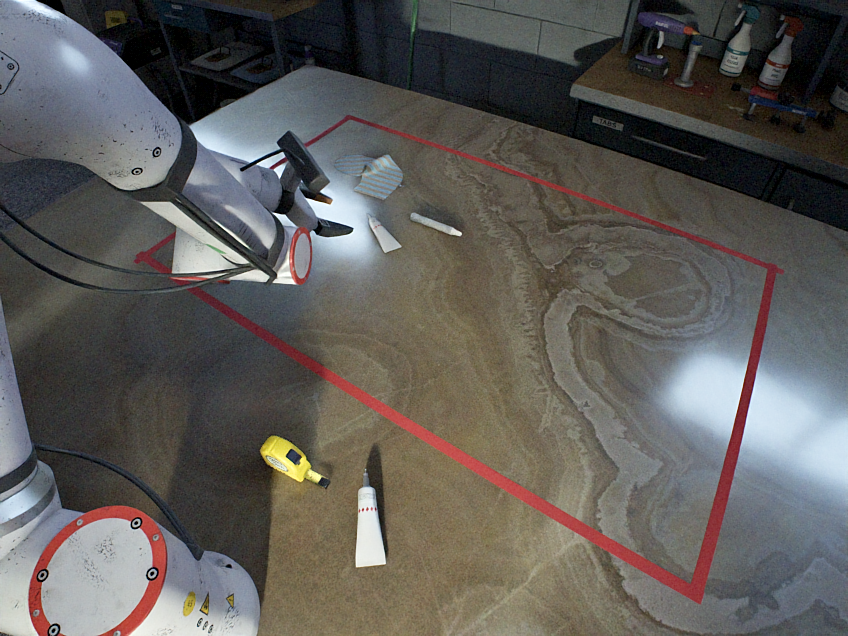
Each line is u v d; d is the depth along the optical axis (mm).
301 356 770
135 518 395
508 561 568
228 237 448
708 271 892
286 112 1317
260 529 593
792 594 530
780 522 587
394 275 889
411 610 533
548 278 881
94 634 335
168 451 661
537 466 647
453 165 1128
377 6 2320
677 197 1047
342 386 733
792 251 931
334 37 2593
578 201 1035
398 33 2356
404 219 996
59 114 283
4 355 373
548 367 753
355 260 916
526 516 603
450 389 729
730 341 783
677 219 995
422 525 597
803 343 778
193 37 3276
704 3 1574
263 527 595
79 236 977
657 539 580
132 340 792
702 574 551
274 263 602
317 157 1158
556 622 523
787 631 504
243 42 2947
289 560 569
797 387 721
